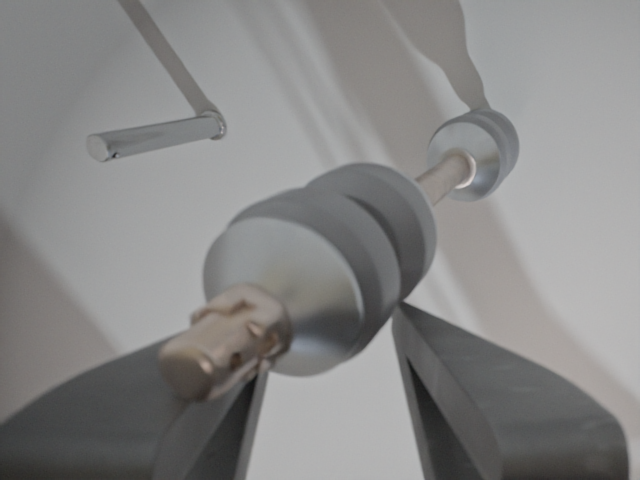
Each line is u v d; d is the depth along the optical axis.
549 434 0.078
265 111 0.307
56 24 0.307
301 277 0.090
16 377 0.456
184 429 0.076
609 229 0.299
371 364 0.374
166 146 0.278
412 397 0.128
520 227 0.309
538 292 0.325
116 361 0.088
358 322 0.097
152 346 0.095
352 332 0.098
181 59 0.302
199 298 0.378
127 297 0.391
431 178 0.174
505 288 0.328
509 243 0.314
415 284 0.129
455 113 0.287
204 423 0.085
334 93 0.295
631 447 0.363
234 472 0.107
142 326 0.401
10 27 0.313
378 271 0.100
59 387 0.077
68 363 0.435
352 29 0.278
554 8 0.256
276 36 0.287
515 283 0.325
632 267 0.306
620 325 0.324
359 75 0.288
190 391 0.078
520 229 0.309
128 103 0.321
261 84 0.300
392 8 0.269
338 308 0.094
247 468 0.116
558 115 0.277
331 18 0.277
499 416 0.081
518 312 0.334
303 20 0.280
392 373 0.374
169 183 0.341
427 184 0.168
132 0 0.292
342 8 0.274
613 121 0.273
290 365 0.098
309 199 0.098
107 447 0.066
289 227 0.091
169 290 0.380
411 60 0.279
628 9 0.250
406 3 0.267
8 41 0.318
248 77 0.300
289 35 0.285
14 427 0.066
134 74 0.312
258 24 0.286
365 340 0.106
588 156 0.284
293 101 0.301
